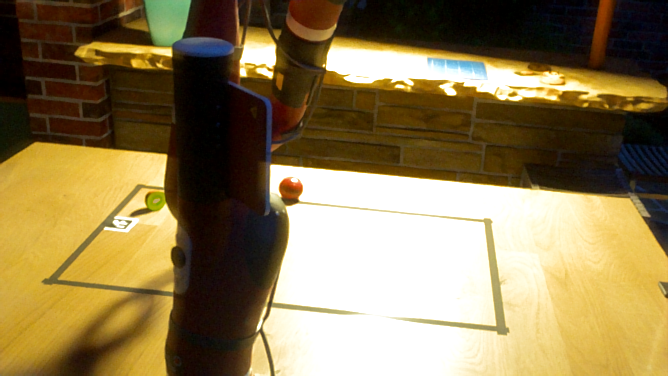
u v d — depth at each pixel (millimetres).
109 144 3051
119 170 2176
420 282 1666
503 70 2716
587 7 5875
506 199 2157
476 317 1543
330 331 1460
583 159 2897
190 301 1063
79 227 1814
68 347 1357
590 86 2566
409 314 1537
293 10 1230
